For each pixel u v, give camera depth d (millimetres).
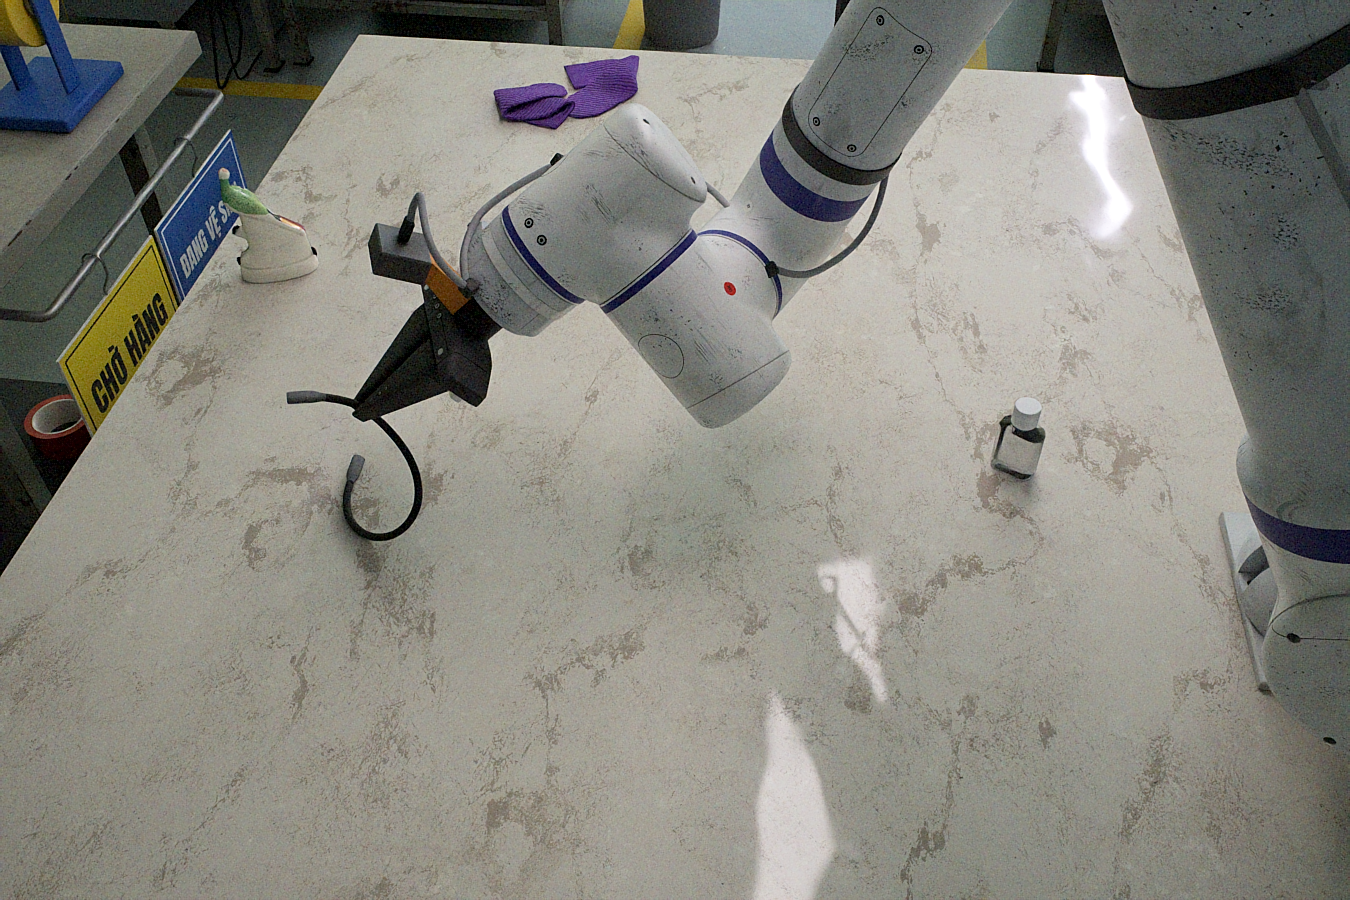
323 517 1165
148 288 1533
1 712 1017
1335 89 611
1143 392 1277
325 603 1093
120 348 1484
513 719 1008
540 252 976
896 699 1018
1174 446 1221
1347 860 917
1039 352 1322
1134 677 1031
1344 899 896
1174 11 613
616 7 3461
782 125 1002
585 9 3454
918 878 910
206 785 968
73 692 1030
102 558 1132
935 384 1288
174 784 969
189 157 2934
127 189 2841
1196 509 1163
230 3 3499
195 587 1107
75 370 1397
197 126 1607
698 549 1133
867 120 937
